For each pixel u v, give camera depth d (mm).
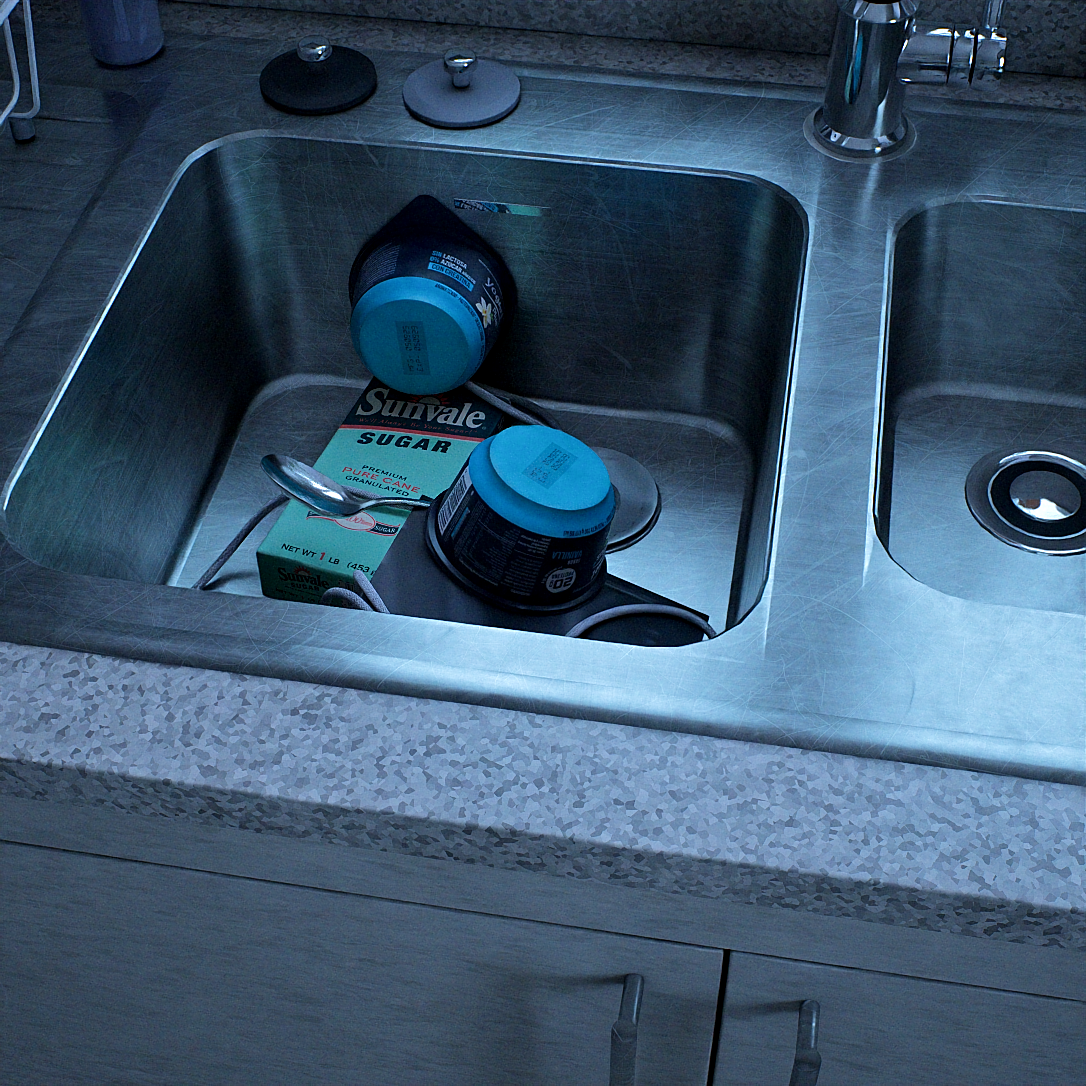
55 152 1037
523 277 1078
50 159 1028
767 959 797
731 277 1049
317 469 1043
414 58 1087
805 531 809
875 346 898
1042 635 765
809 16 1073
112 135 1048
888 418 1051
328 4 1126
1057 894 679
